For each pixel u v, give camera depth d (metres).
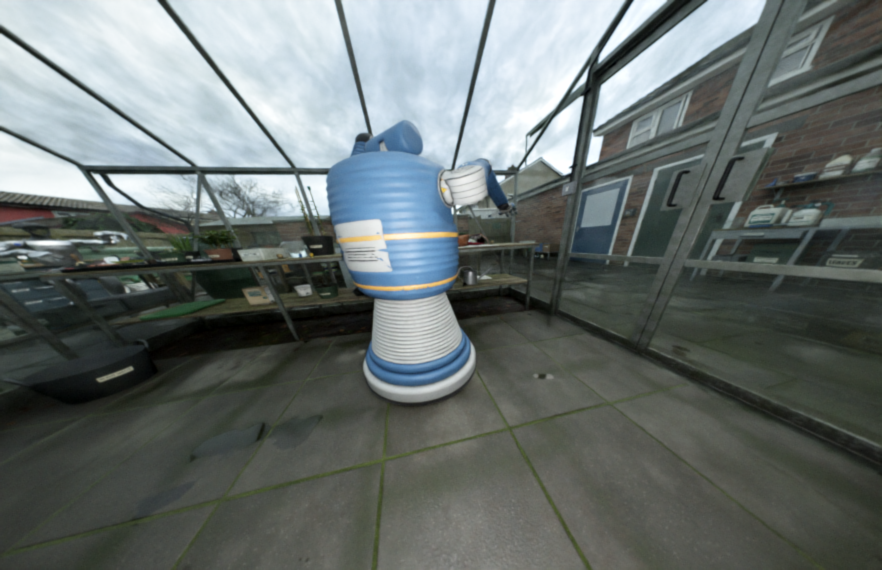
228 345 1.355
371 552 0.408
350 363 1.067
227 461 0.602
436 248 0.598
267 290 1.373
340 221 0.579
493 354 1.077
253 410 0.789
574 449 0.581
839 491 0.460
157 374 1.068
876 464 0.506
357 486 0.522
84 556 0.425
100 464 0.614
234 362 1.141
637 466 0.531
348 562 0.397
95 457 0.637
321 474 0.555
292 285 3.471
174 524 0.468
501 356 1.055
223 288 1.682
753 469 0.510
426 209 0.543
